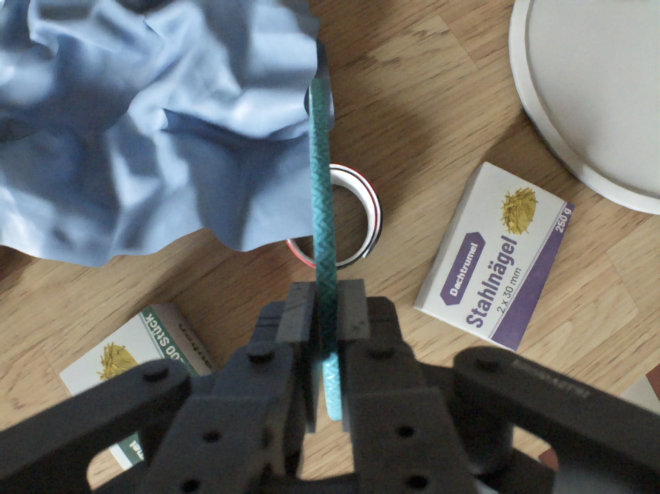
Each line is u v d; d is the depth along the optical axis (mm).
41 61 228
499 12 284
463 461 54
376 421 62
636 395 1149
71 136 259
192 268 270
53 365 265
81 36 225
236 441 60
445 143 277
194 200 232
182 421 64
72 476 68
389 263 270
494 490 80
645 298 269
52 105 257
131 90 270
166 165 258
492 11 285
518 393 74
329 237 125
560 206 243
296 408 91
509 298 239
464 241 241
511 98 279
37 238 242
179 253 271
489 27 283
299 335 101
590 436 62
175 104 247
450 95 279
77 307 268
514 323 238
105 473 259
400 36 283
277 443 72
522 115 278
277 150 266
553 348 266
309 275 270
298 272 270
